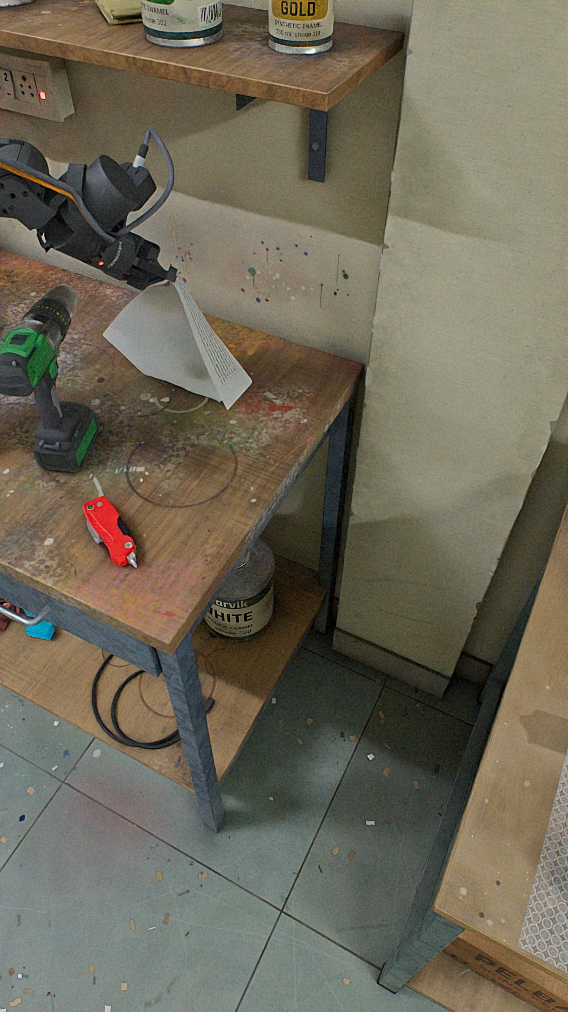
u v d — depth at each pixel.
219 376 1.021
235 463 1.041
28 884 1.445
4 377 0.837
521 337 0.954
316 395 1.141
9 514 0.975
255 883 1.448
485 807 0.779
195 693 1.022
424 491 1.251
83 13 0.867
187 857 1.480
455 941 1.150
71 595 0.889
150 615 0.869
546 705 0.858
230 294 1.253
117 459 1.045
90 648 1.557
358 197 1.011
